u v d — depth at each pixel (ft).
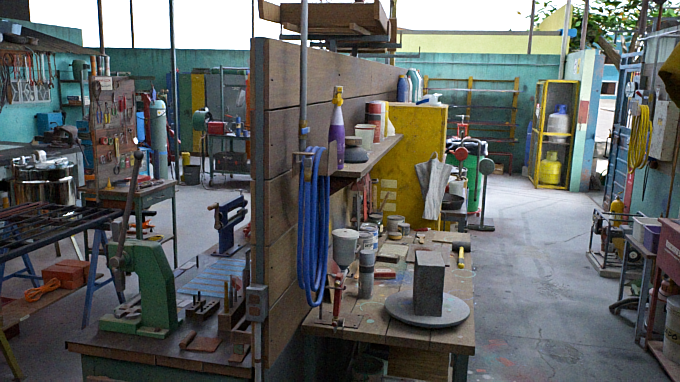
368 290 7.496
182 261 17.409
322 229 6.130
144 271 6.256
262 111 5.097
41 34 29.161
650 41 18.863
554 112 30.817
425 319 6.571
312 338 6.735
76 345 6.124
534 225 22.993
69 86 27.234
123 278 6.448
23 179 14.884
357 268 8.435
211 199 26.168
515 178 34.182
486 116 35.987
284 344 6.094
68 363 11.157
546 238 21.109
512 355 11.978
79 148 20.234
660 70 2.085
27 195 14.975
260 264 5.404
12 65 23.578
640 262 17.683
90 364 6.240
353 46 9.291
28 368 10.930
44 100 25.694
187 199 26.032
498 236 21.205
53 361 11.218
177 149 29.218
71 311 13.572
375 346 12.059
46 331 12.498
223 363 5.740
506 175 35.198
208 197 26.577
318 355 8.225
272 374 6.052
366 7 7.193
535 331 13.167
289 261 6.060
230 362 5.763
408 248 9.854
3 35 23.882
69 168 15.655
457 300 7.166
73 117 27.671
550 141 30.777
